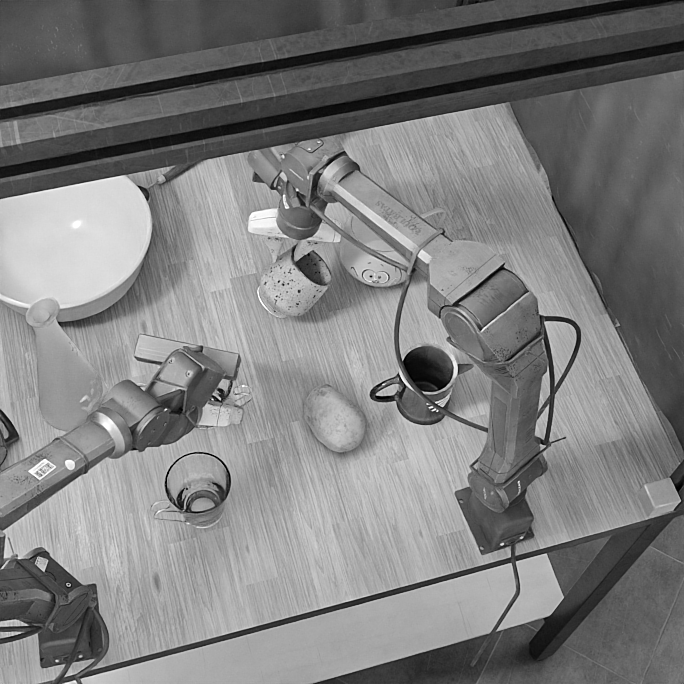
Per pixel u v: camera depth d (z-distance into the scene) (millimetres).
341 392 1482
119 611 1309
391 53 530
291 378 1491
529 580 2029
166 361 1176
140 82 515
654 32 552
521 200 1675
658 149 1337
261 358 1506
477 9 550
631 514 1402
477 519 1370
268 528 1373
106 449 1054
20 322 1522
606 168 1479
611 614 2235
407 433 1453
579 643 2200
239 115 518
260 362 1502
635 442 1458
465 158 1716
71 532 1360
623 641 2205
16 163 516
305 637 1956
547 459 1440
